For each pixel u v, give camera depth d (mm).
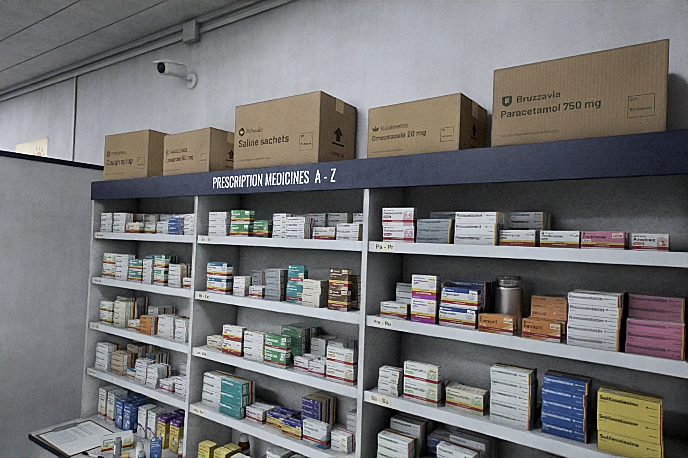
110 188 2195
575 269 1263
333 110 1576
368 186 1369
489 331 1188
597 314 1049
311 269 1790
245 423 1658
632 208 1195
